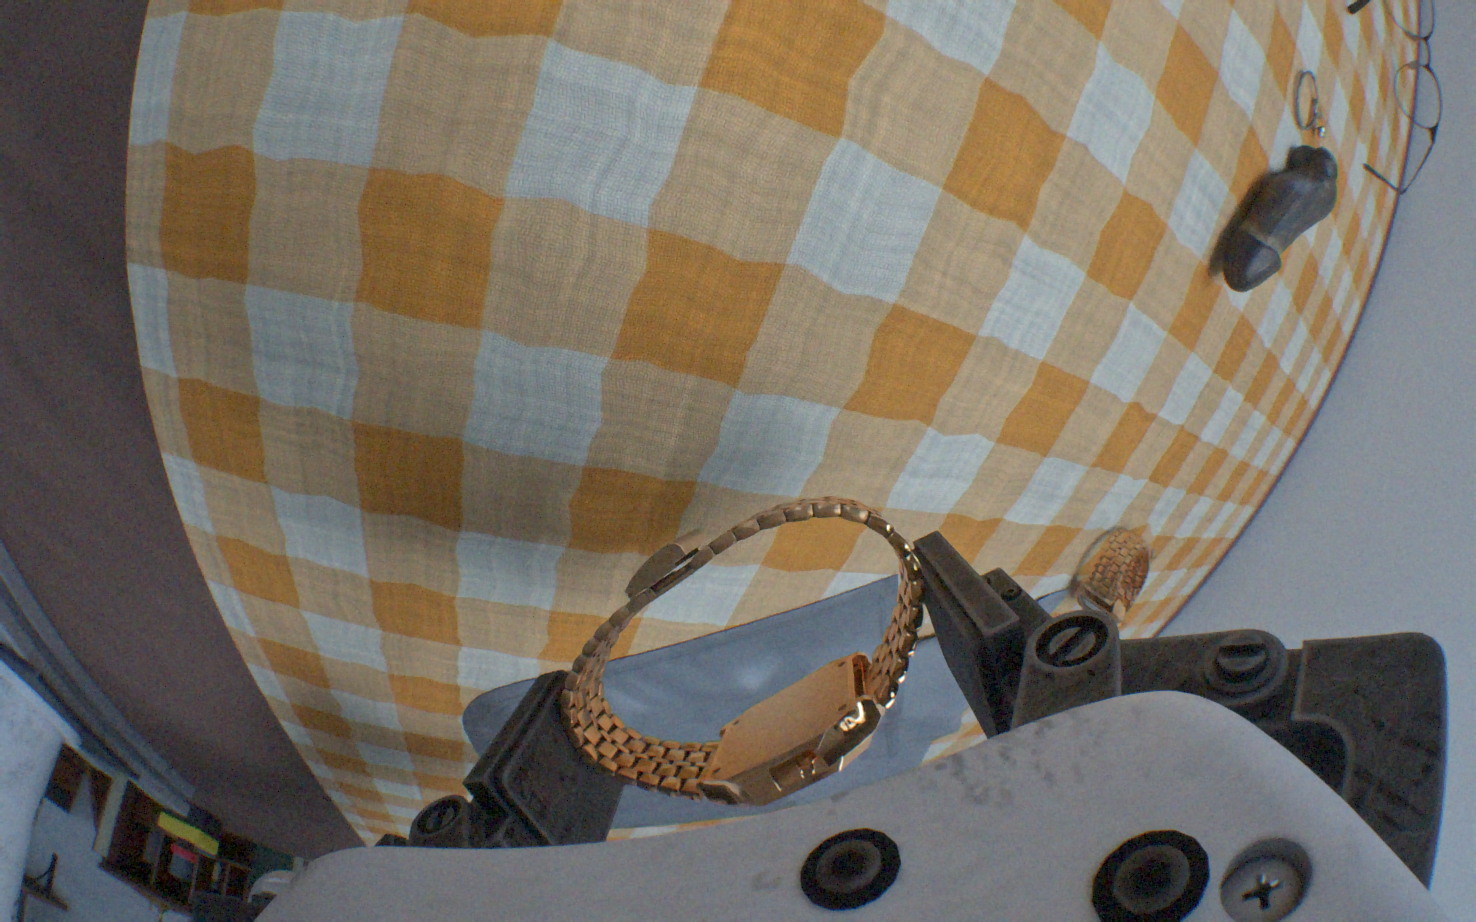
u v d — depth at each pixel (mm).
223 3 63
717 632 192
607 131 102
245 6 66
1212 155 126
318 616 157
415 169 97
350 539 141
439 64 87
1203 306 161
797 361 137
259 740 209
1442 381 135
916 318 138
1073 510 203
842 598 194
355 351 114
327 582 149
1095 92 112
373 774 233
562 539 154
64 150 60
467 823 58
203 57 68
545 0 85
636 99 100
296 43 75
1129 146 121
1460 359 117
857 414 150
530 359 124
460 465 135
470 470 136
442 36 84
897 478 167
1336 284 184
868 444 157
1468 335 107
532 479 141
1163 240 141
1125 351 161
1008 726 58
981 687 60
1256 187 136
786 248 122
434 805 64
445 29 84
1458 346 118
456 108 93
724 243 119
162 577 136
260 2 67
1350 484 218
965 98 109
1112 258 140
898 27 99
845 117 108
